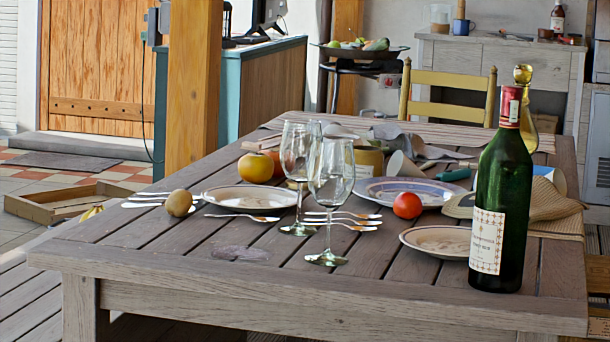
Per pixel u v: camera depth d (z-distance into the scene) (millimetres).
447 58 5331
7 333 2136
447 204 2093
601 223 5293
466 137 3066
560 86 5222
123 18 6495
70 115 6696
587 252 4766
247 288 1614
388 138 2685
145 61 6511
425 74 3871
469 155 2767
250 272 1654
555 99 5786
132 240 1798
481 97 5881
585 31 5773
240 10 6237
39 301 2350
